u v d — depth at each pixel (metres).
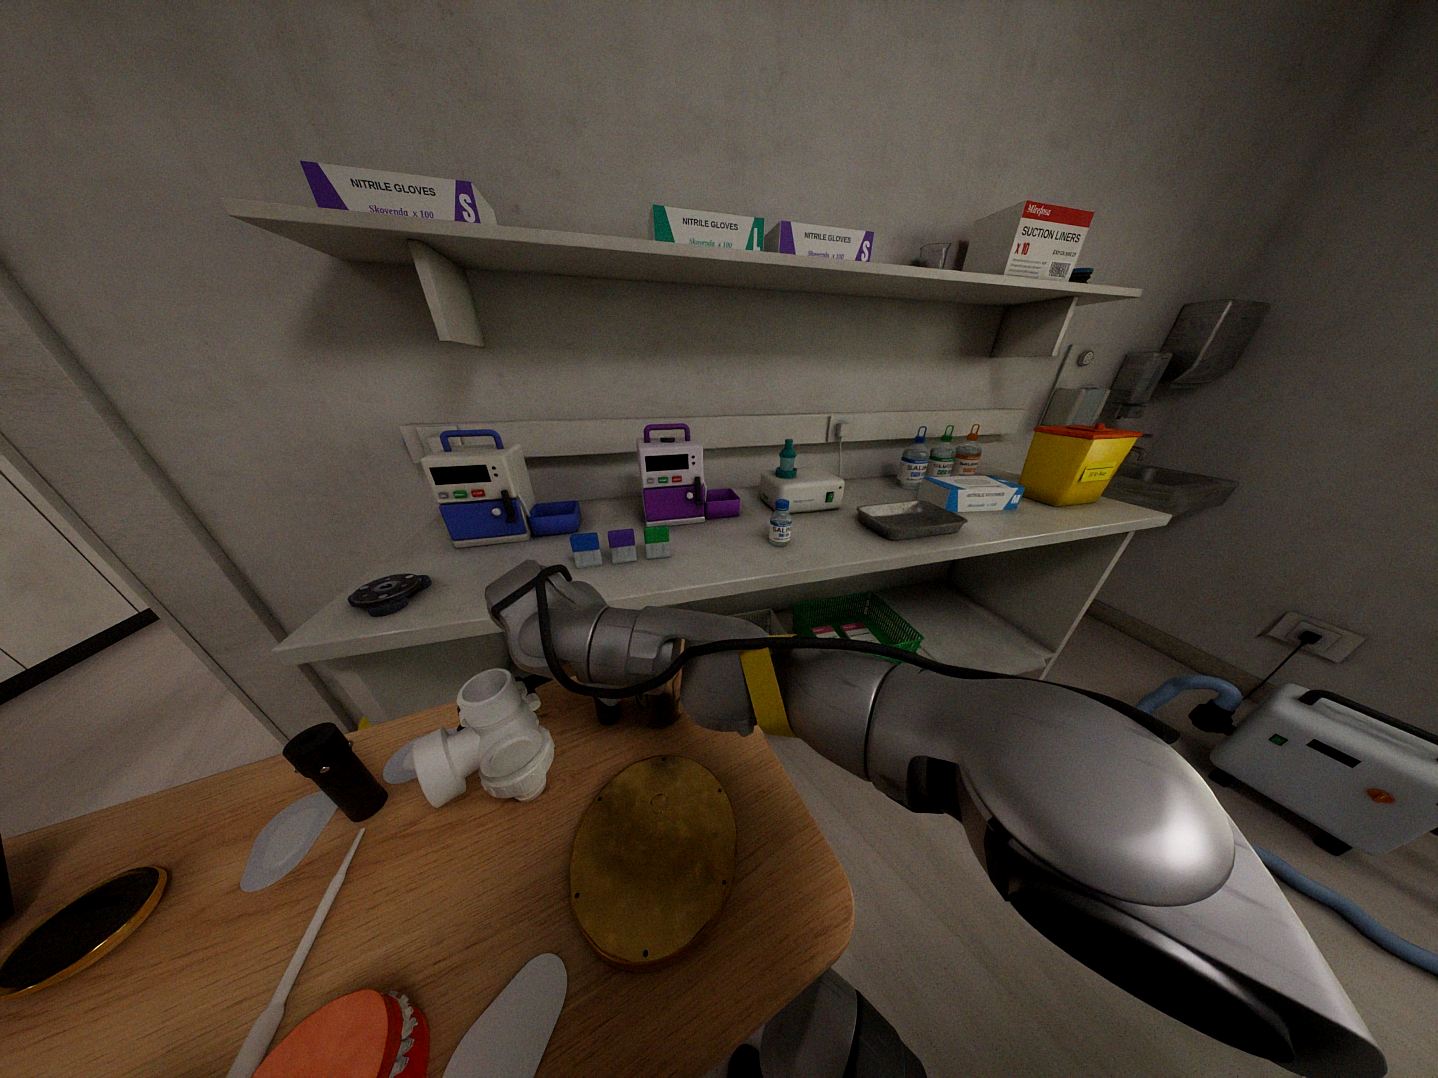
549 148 0.703
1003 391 1.277
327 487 0.855
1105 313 1.245
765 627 1.321
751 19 0.699
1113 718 0.128
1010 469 1.467
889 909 0.878
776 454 1.143
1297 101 1.086
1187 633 1.609
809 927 0.273
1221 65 0.979
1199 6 0.900
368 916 0.277
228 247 0.649
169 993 0.242
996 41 0.820
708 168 0.782
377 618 0.539
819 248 0.757
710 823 0.320
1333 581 1.253
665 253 0.642
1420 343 1.073
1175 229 1.171
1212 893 0.094
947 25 0.784
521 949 0.262
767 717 0.219
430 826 0.332
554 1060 0.220
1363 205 1.130
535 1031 0.228
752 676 0.221
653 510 0.831
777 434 1.060
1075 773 0.118
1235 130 1.074
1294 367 1.278
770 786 0.366
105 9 0.520
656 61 0.690
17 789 1.112
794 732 0.213
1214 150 1.084
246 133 0.600
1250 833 1.029
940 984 0.771
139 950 0.260
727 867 0.291
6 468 1.440
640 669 0.235
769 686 0.215
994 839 0.124
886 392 1.150
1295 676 1.350
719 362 0.970
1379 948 0.824
